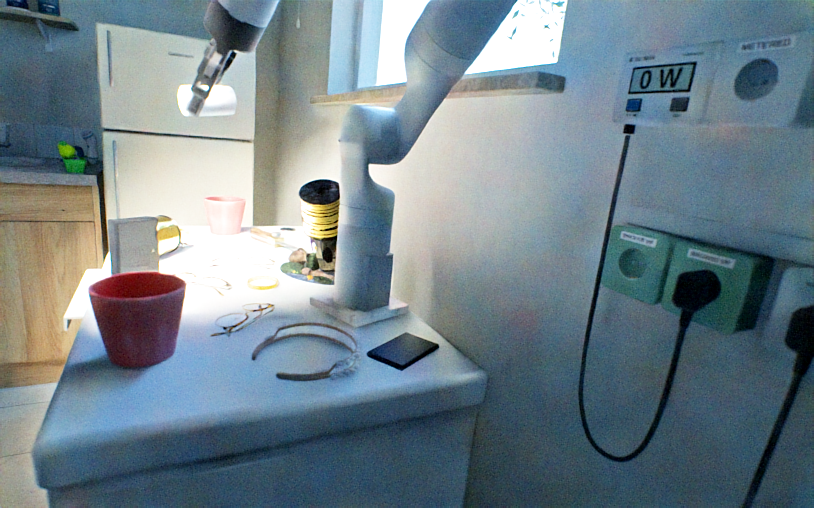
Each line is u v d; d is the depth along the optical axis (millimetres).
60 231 1763
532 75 708
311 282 950
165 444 470
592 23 678
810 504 459
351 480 592
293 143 2251
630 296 584
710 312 497
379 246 772
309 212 880
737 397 517
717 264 489
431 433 631
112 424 459
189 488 495
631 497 641
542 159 778
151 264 849
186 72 1758
